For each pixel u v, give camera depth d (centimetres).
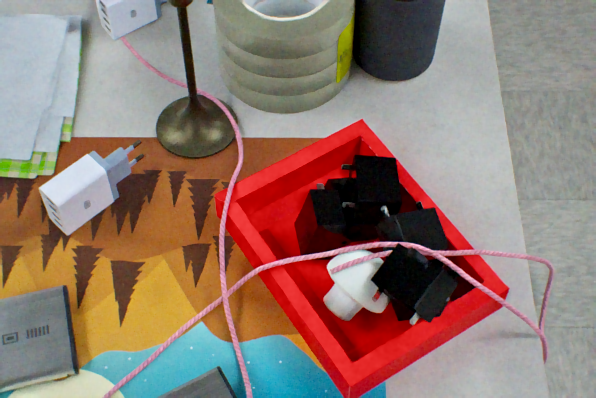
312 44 80.8
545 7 239.3
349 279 71.4
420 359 73.7
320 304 76.0
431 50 88.6
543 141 215.1
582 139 215.5
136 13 91.9
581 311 190.6
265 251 75.3
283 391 72.0
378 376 70.8
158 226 80.4
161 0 93.8
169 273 77.8
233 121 86.0
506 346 74.4
